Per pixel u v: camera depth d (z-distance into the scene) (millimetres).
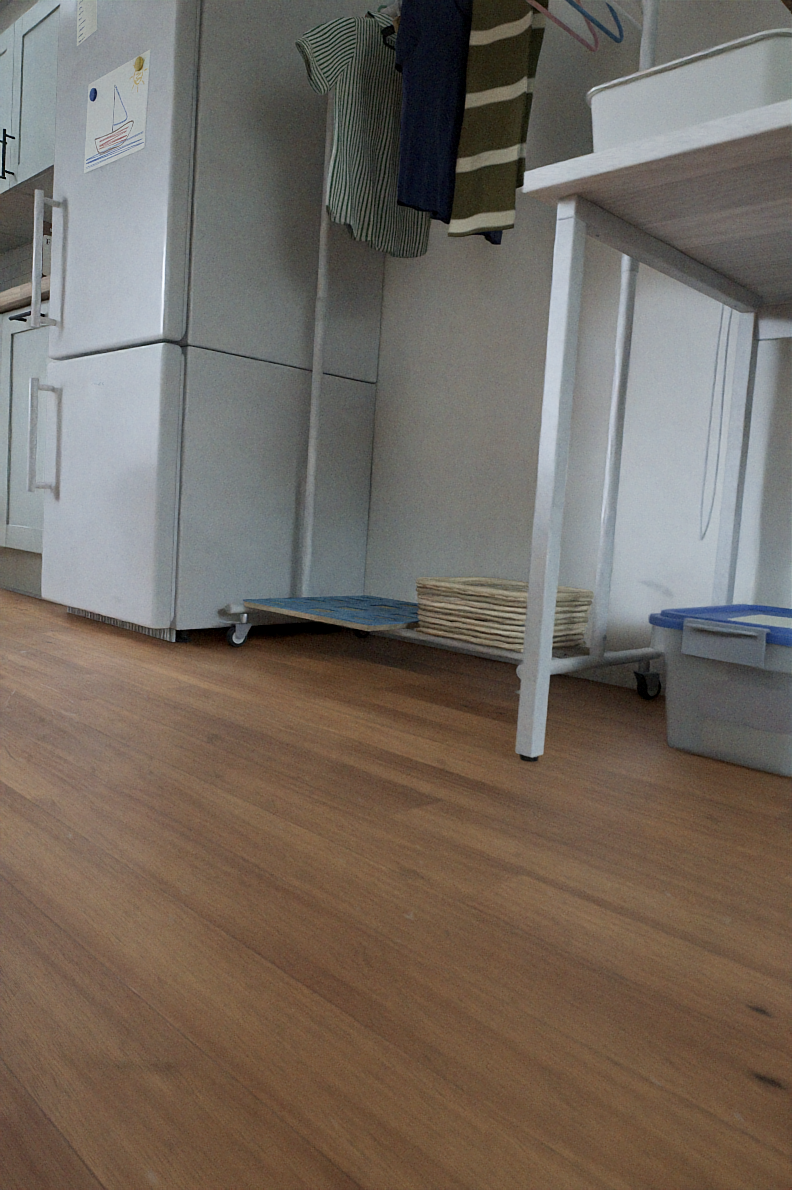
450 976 637
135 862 800
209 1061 522
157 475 1917
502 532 2066
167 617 1970
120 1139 452
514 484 2038
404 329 2276
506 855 876
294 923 703
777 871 877
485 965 656
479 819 975
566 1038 569
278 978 619
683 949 701
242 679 1663
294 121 2059
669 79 1104
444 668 1926
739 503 1604
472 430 2123
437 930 707
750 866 886
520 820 981
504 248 2042
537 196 1161
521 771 1173
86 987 591
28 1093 482
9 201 3366
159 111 1876
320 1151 454
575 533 1924
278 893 756
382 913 731
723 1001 626
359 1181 435
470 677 1838
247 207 1995
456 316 2150
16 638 1950
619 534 1847
